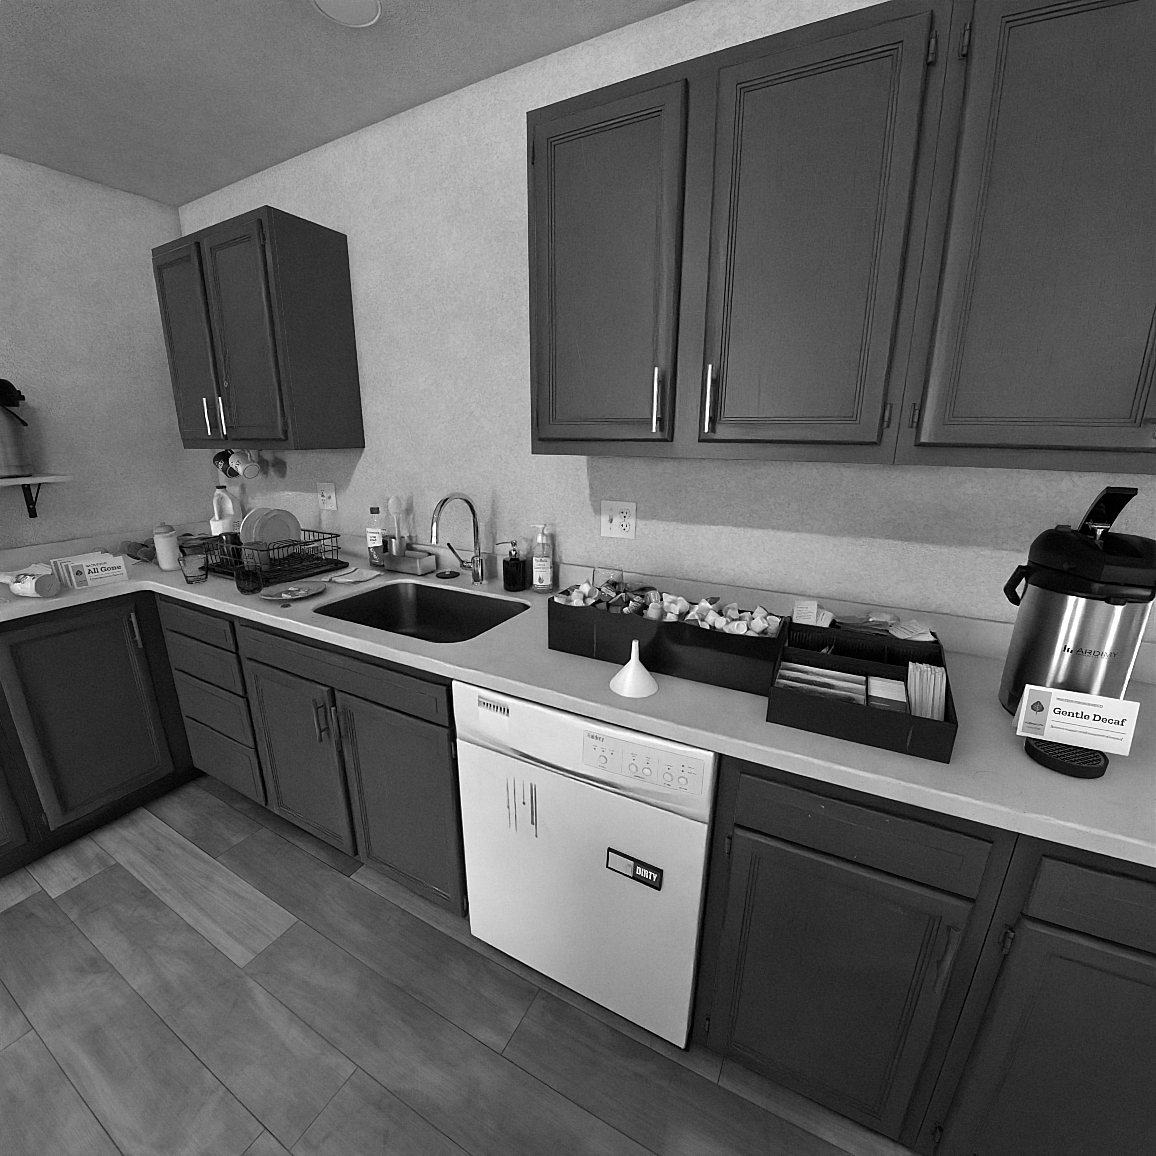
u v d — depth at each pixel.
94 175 1.927
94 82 1.401
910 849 0.785
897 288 0.873
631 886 1.053
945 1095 0.869
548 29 1.264
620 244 1.083
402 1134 1.026
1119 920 0.671
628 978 1.120
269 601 1.577
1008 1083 0.801
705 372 1.055
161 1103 1.057
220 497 2.354
